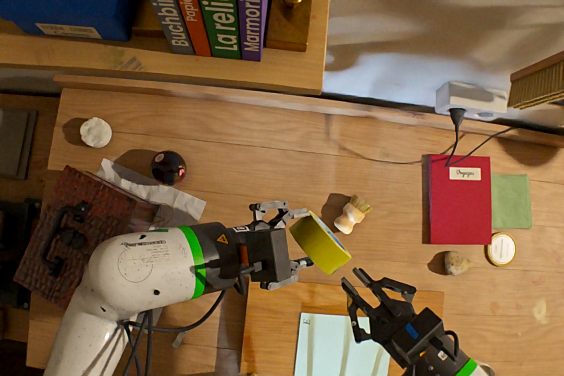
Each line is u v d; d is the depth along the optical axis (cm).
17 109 110.4
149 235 52.9
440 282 96.3
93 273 47.4
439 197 96.7
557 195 100.6
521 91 64.4
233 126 97.9
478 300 96.3
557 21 51.0
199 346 91.7
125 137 96.2
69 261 74.4
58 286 73.7
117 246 49.4
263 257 53.3
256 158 97.3
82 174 76.5
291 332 89.1
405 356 52.6
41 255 72.0
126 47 43.4
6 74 99.3
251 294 89.6
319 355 88.4
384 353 89.2
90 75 97.0
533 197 100.2
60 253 74.5
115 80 92.1
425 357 55.9
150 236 52.7
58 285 73.8
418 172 99.1
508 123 99.7
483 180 96.7
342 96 96.6
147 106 97.4
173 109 97.6
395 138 99.8
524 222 98.5
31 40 42.9
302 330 88.9
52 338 89.8
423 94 88.4
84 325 54.4
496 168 100.4
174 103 97.8
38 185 104.8
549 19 51.0
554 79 55.7
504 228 97.7
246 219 95.6
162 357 90.9
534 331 96.2
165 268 50.8
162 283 50.5
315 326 89.1
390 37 64.6
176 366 90.8
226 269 56.0
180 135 97.0
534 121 94.9
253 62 43.9
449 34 60.6
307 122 99.0
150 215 89.5
